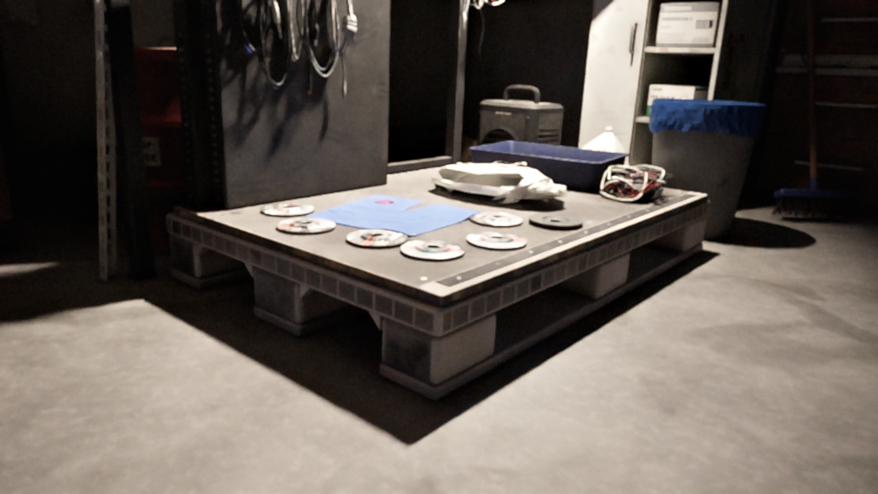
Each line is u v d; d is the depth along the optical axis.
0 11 1.844
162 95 1.484
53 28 1.956
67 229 1.784
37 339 1.098
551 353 1.122
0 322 1.160
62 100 2.018
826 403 0.986
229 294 1.342
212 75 1.283
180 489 0.732
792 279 1.593
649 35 2.279
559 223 1.314
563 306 1.281
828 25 2.363
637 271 1.528
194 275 1.359
